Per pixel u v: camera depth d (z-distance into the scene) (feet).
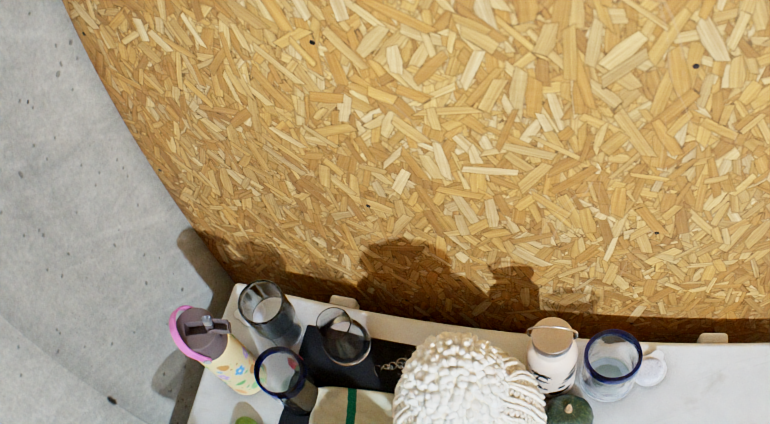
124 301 2.541
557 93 2.118
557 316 3.335
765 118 2.086
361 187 2.662
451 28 1.973
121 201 2.597
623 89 2.070
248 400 2.579
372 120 2.333
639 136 2.220
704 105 2.078
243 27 2.071
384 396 2.648
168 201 3.043
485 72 2.089
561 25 1.915
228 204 2.988
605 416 2.605
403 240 2.936
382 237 2.947
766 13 1.783
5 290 1.641
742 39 1.863
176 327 2.164
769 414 2.533
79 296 2.170
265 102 2.346
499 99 2.171
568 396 2.561
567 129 2.237
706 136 2.182
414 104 2.241
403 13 1.951
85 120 2.314
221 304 3.578
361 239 2.994
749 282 2.889
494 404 1.899
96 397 2.136
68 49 2.162
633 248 2.745
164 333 2.879
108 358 2.314
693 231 2.606
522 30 1.946
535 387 2.345
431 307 3.458
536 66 2.044
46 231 1.985
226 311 2.968
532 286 3.104
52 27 2.034
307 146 2.508
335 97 2.268
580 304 3.197
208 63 2.229
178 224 3.138
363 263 3.182
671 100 2.079
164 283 2.944
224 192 2.906
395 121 2.320
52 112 2.066
